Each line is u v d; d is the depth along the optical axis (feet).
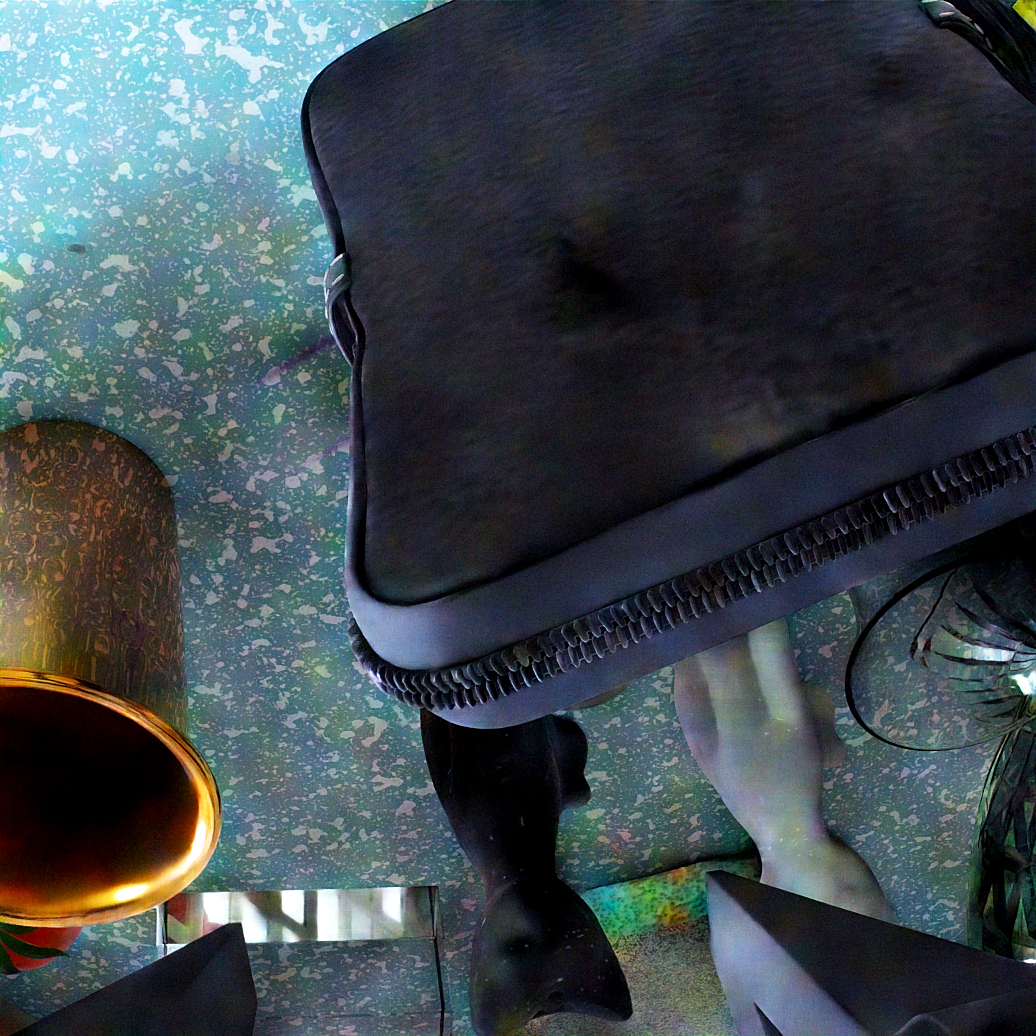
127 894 1.151
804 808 1.352
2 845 1.174
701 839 1.698
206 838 1.107
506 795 1.348
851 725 1.613
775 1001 0.474
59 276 1.186
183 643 1.198
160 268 1.194
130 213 1.162
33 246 1.167
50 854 1.182
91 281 1.193
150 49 1.082
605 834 1.672
